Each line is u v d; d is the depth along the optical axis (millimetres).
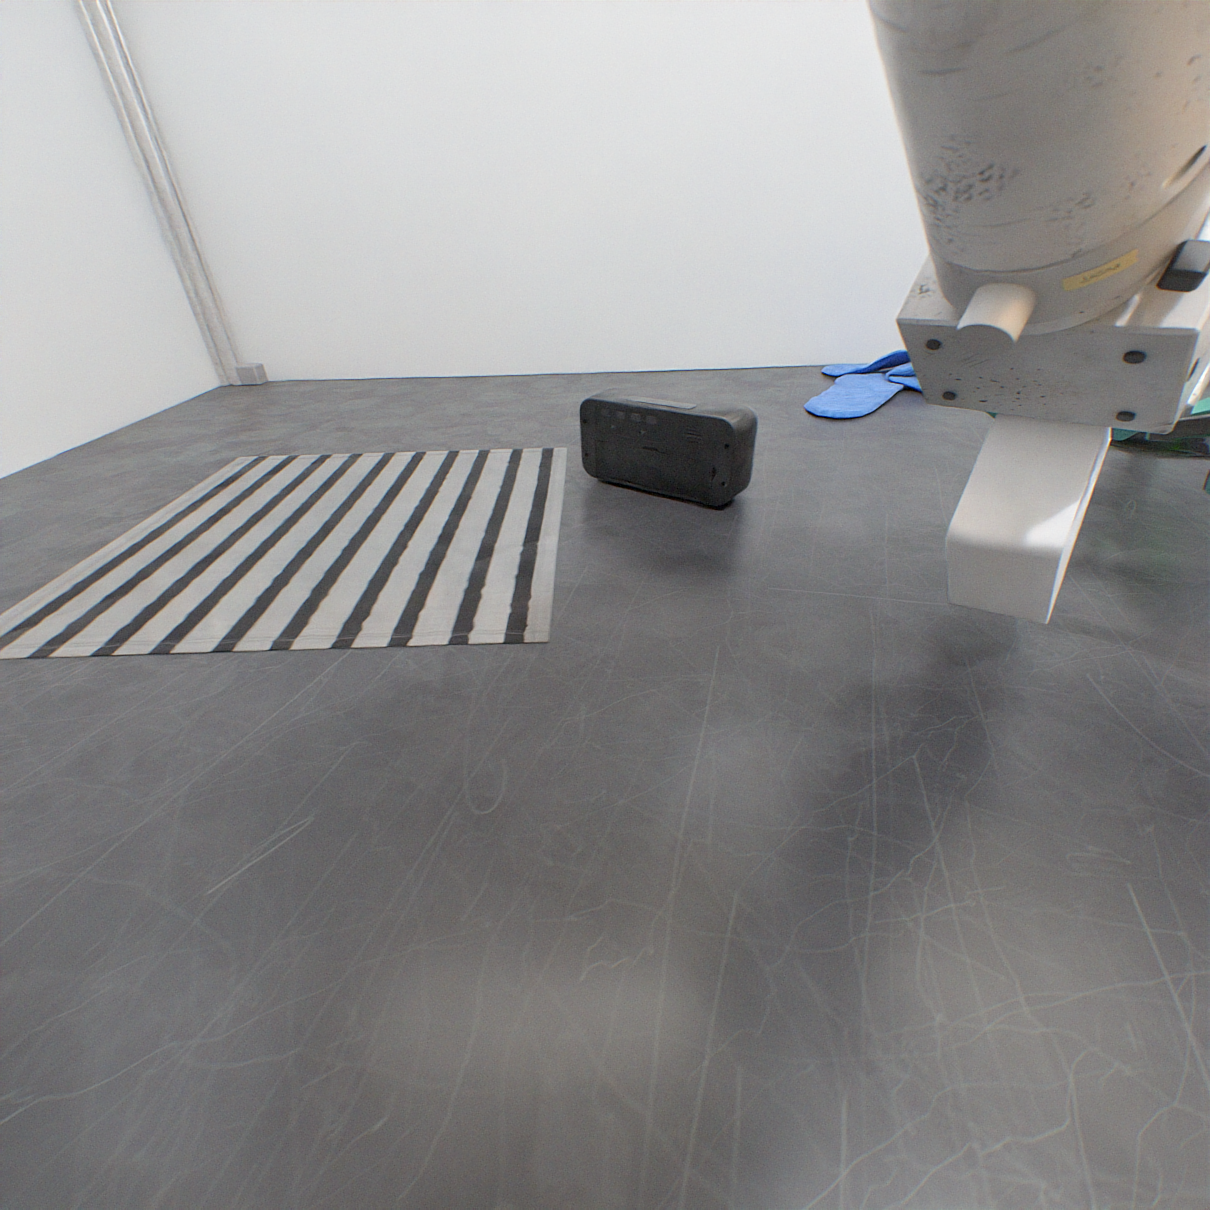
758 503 486
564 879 213
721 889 208
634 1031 173
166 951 197
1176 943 191
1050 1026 172
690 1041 171
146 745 275
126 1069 170
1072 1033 171
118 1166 153
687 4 700
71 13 681
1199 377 243
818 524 449
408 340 896
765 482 523
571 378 892
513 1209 144
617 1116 157
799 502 485
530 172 784
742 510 475
